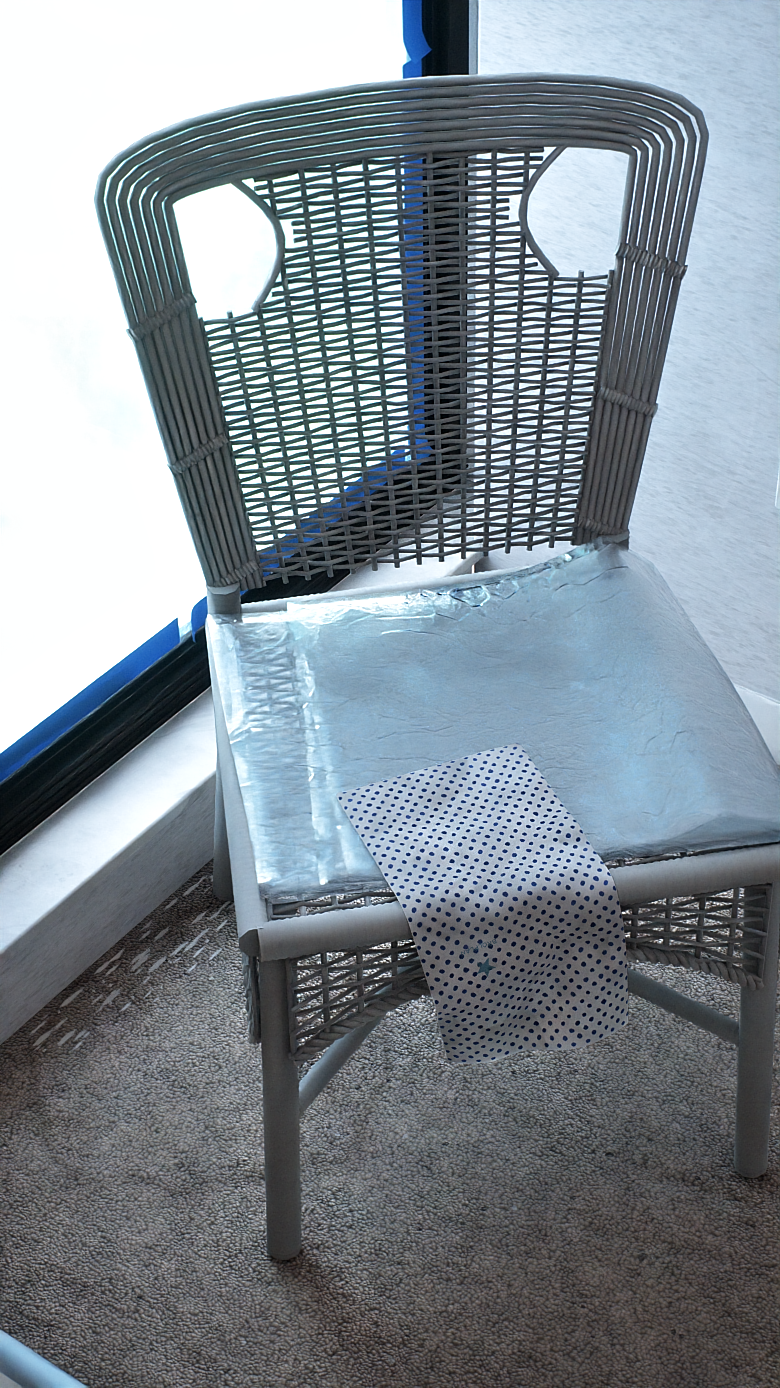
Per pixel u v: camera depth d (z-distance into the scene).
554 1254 2.210
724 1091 2.364
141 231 2.076
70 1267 2.206
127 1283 2.191
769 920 2.075
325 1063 2.162
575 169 2.496
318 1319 2.156
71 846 2.459
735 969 2.087
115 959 2.524
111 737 2.538
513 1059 2.403
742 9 2.275
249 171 2.096
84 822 2.488
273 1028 2.031
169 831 2.552
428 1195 2.266
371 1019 2.024
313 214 2.131
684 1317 2.152
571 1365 2.113
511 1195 2.265
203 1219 2.248
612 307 2.212
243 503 2.240
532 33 2.438
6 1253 2.220
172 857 2.576
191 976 2.502
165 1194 2.273
